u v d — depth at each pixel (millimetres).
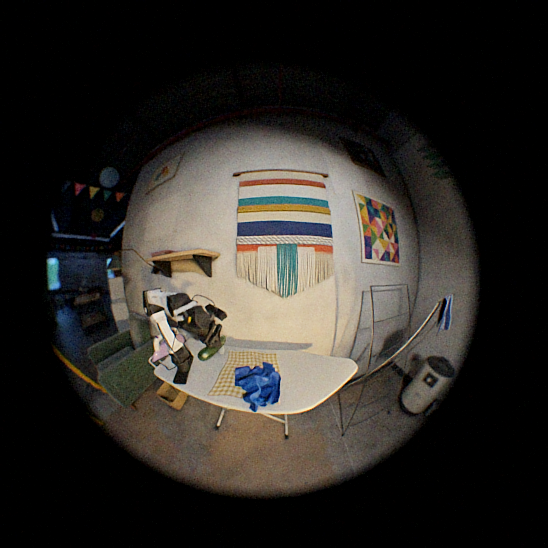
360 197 501
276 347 703
